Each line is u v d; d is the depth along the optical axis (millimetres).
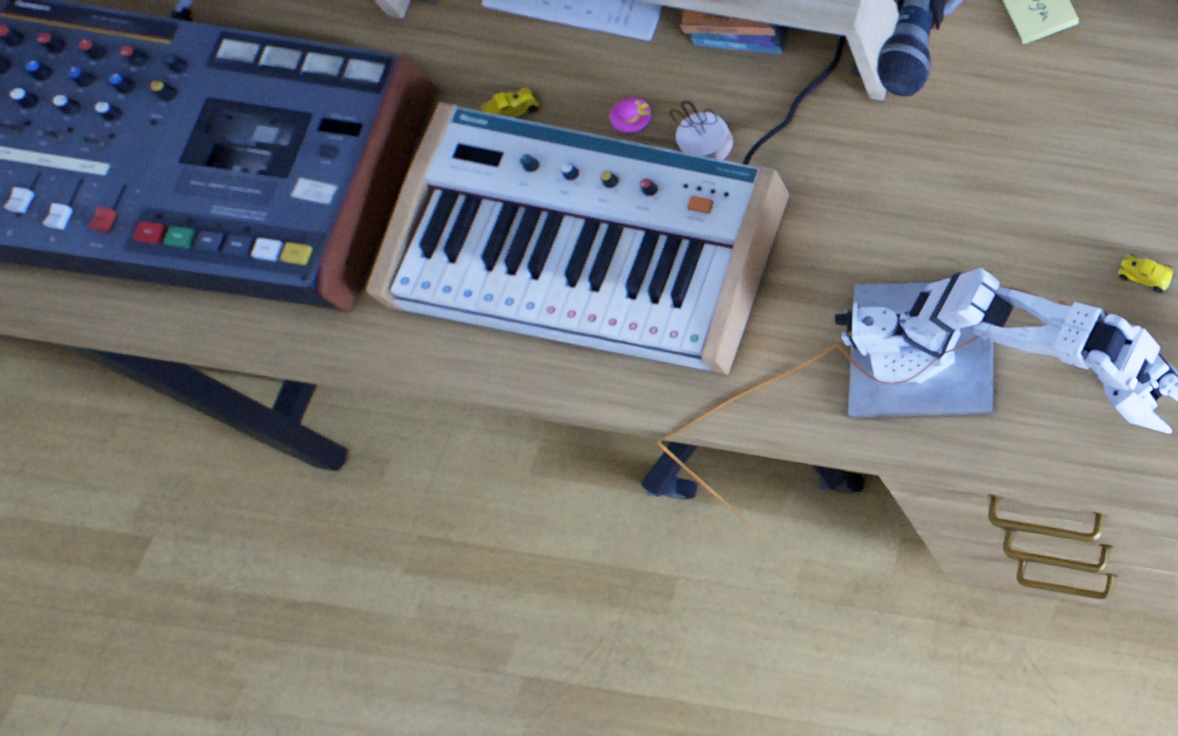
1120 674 2196
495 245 1574
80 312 1616
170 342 1603
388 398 2375
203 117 1619
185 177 1594
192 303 1618
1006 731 2170
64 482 2335
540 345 1596
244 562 2285
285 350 1598
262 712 2206
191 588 2273
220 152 1630
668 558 2274
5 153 1604
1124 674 2196
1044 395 1566
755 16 1557
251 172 1622
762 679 2205
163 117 1619
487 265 1577
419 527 2299
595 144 1609
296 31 1737
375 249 1639
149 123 1617
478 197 1602
